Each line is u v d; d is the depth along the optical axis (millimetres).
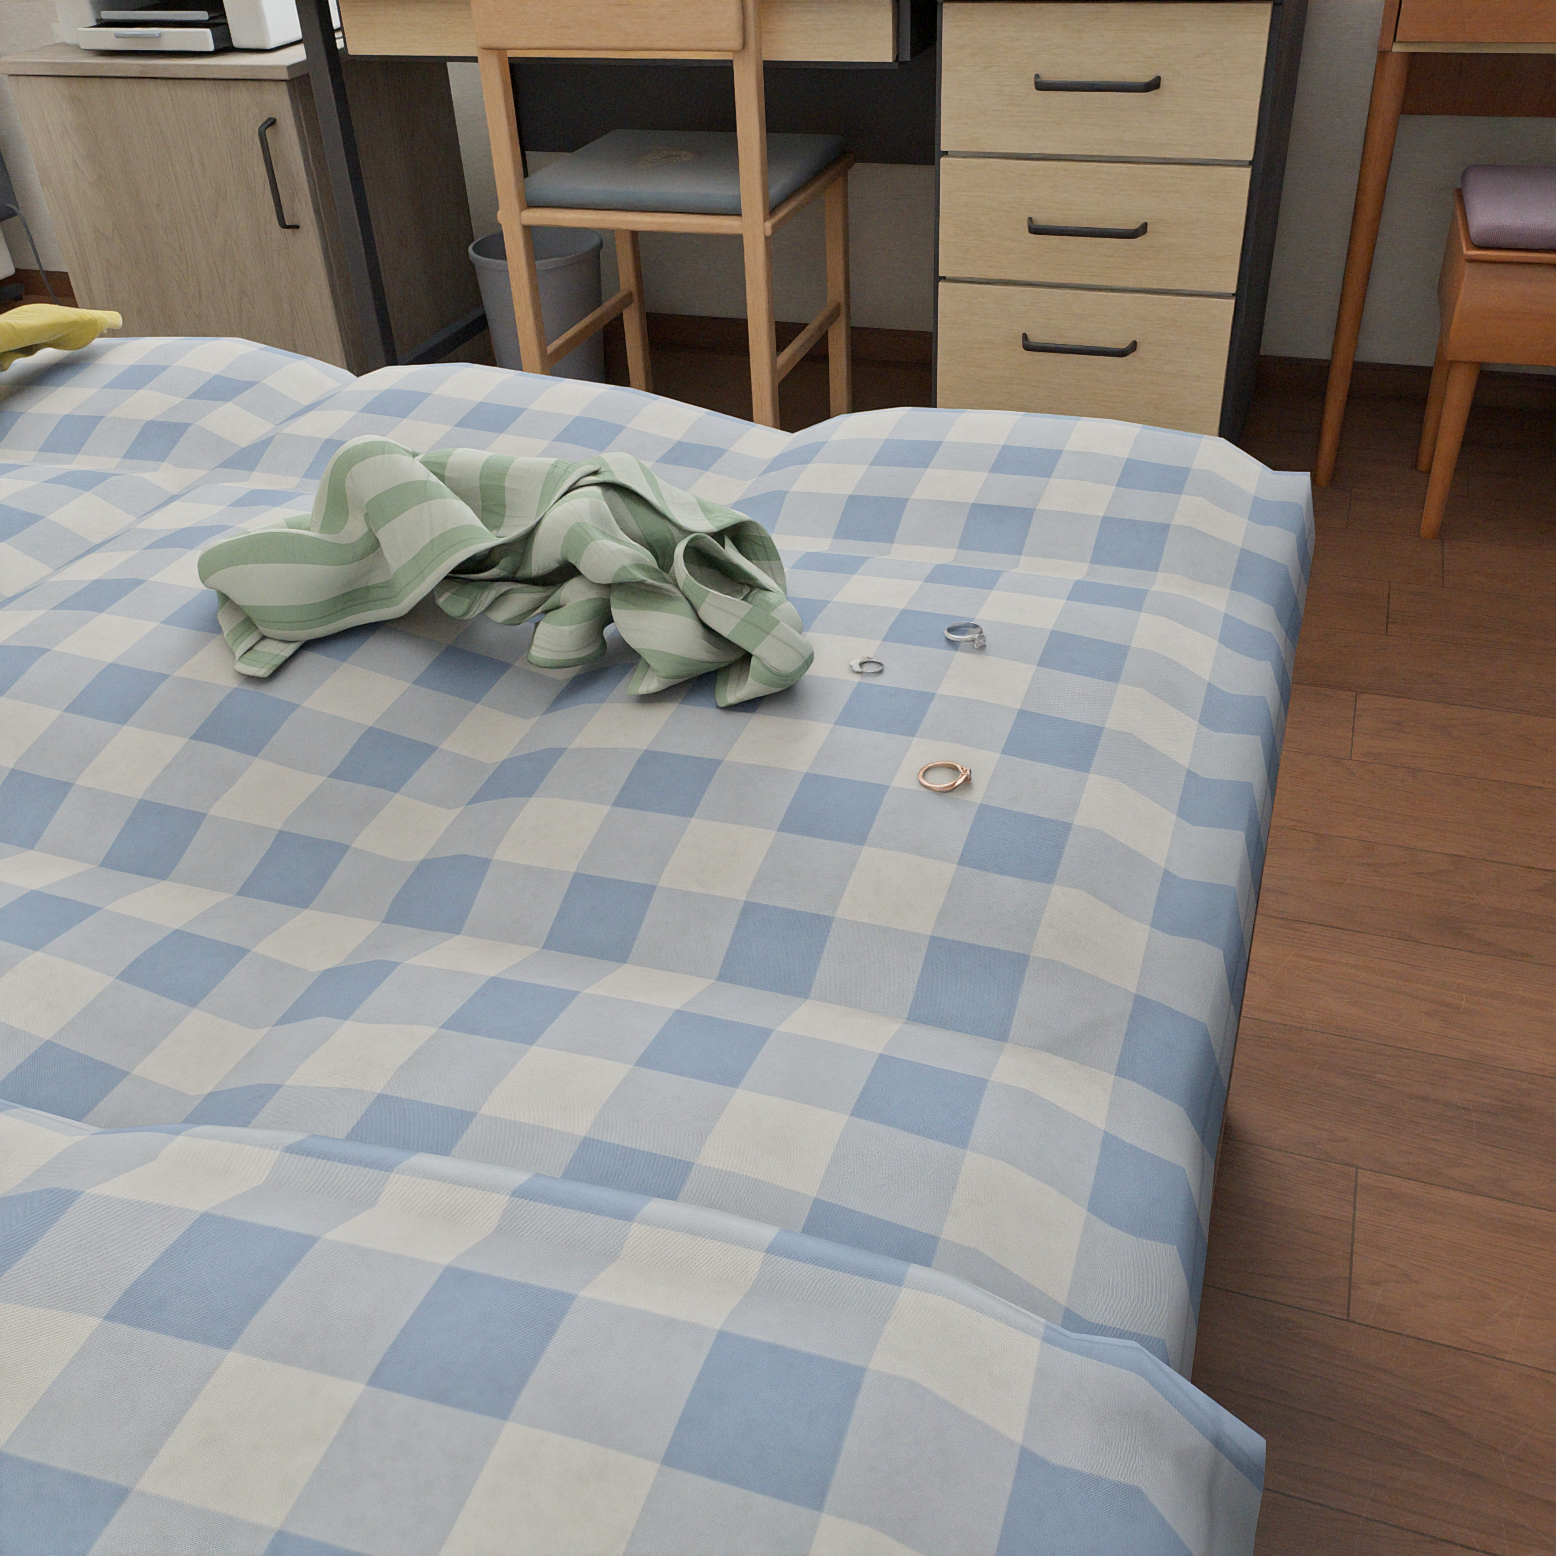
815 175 2260
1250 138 1852
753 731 697
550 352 2330
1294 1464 1017
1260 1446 426
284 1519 353
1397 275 2450
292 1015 586
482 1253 422
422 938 626
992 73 1912
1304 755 1699
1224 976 599
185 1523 353
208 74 2304
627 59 2079
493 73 2059
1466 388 1989
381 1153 469
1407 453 2362
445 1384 379
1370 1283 1130
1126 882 616
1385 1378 1065
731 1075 520
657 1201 449
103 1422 375
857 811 645
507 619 774
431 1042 543
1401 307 2474
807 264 2778
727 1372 382
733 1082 517
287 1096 529
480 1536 348
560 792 678
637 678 734
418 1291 405
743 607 704
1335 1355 1082
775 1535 348
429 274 2710
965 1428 377
